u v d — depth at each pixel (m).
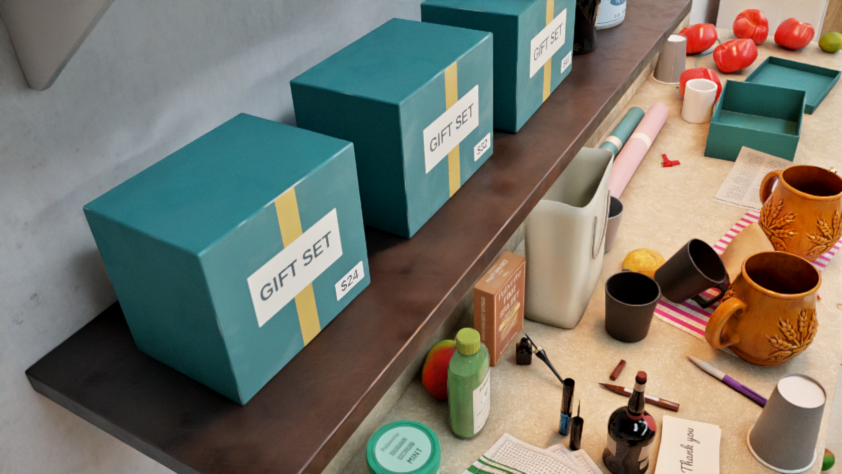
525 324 1.209
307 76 0.616
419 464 0.896
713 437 0.986
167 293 0.465
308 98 0.610
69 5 0.409
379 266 0.611
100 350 0.546
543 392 1.088
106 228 0.464
